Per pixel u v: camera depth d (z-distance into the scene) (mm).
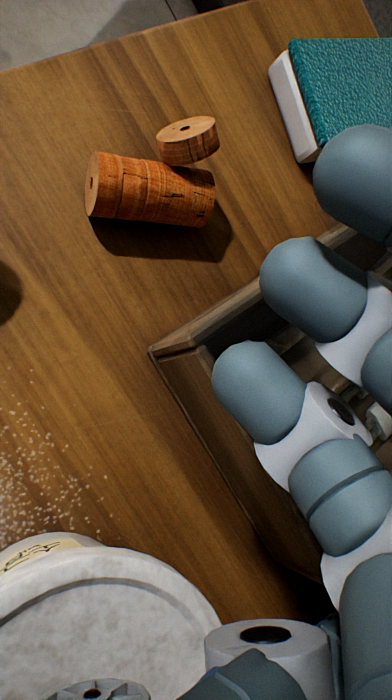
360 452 118
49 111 244
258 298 220
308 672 93
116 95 262
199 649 163
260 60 311
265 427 130
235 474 245
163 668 156
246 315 276
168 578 158
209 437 246
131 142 263
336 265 124
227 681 82
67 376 234
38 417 226
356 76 303
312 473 119
